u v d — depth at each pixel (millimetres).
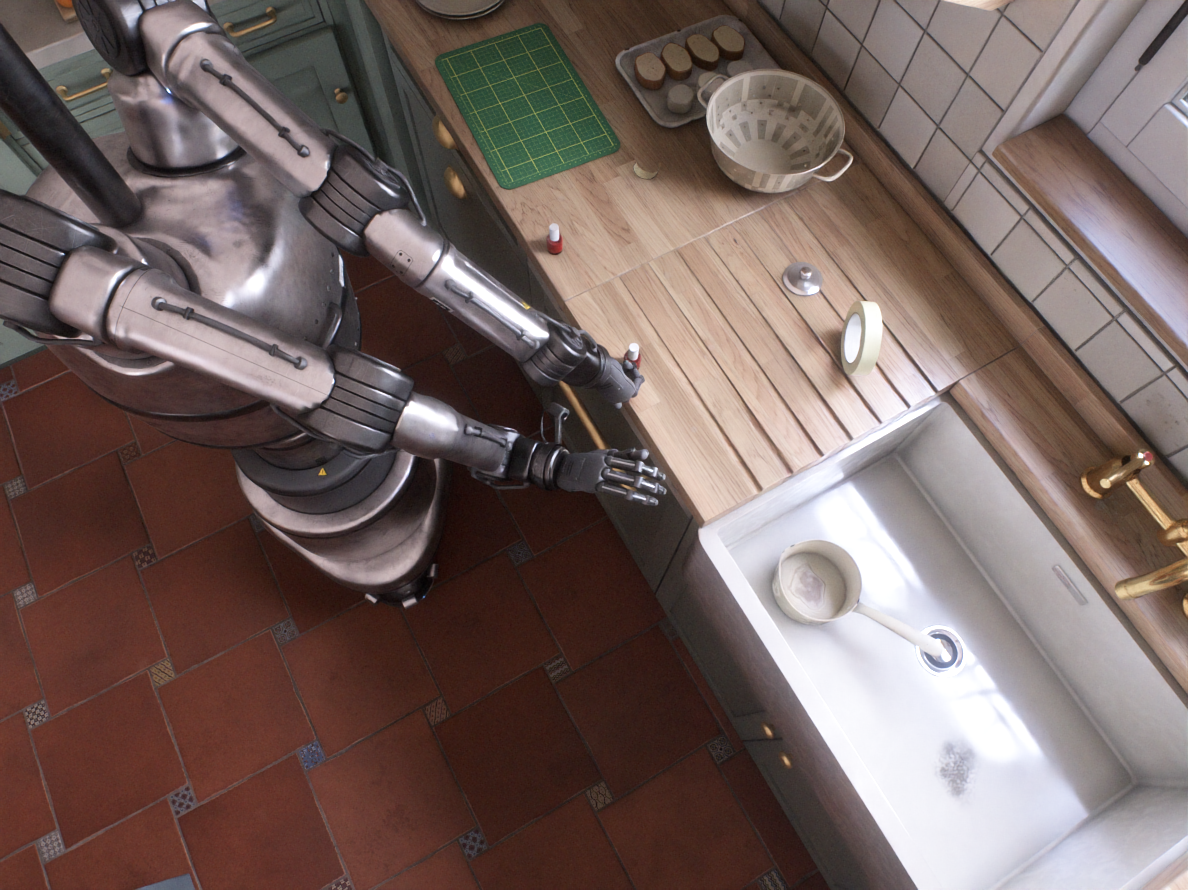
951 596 1369
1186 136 991
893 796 1249
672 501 1348
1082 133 1121
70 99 1599
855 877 1462
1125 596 906
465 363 2253
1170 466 1141
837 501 1431
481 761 1862
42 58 1498
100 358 885
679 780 1853
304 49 1794
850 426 1200
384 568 1766
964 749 1276
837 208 1352
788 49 1425
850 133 1383
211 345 714
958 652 1334
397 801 1827
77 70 1594
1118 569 1122
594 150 1387
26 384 2210
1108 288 1093
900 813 1239
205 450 2143
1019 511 1227
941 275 1304
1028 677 1320
